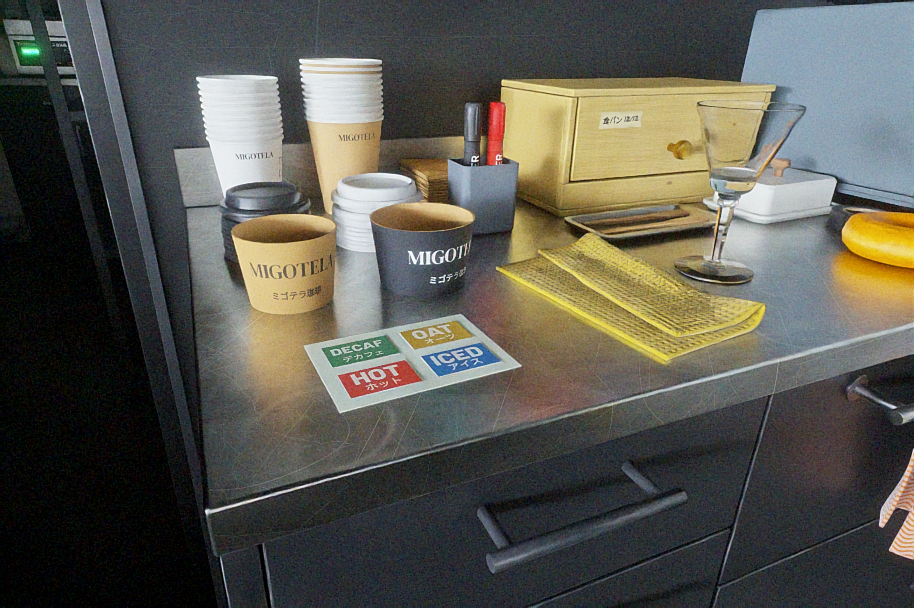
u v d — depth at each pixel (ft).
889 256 1.780
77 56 2.356
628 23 2.820
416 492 0.990
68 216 9.897
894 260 1.778
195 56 2.156
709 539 1.583
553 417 1.060
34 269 9.592
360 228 1.833
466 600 1.263
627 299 1.499
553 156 2.242
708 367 1.231
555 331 1.371
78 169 5.157
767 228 2.175
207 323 1.378
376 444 0.976
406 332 1.346
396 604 1.176
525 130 2.408
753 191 2.228
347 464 0.929
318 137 2.109
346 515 0.946
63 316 8.032
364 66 2.016
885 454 1.808
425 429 1.016
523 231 2.094
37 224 9.767
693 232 2.116
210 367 1.195
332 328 1.365
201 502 2.873
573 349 1.292
